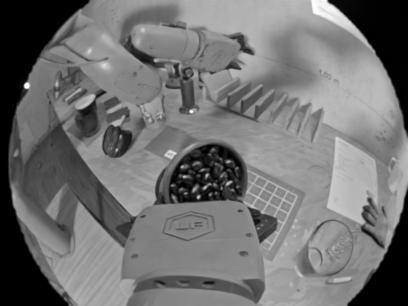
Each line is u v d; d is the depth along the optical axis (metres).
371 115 0.391
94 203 1.316
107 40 0.202
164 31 0.266
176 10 0.580
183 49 0.307
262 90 0.625
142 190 0.406
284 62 0.521
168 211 0.157
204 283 0.081
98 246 0.380
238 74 0.672
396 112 0.253
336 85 0.442
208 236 0.119
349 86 0.405
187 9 0.554
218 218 0.142
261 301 0.237
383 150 0.405
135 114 0.617
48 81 1.650
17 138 0.185
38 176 1.530
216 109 0.608
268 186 0.399
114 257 0.366
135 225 0.137
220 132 0.528
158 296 0.059
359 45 0.254
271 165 0.442
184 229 0.130
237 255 0.099
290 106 0.623
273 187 0.396
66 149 1.803
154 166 0.453
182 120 0.573
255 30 0.494
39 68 1.226
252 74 0.635
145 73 0.268
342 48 0.330
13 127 0.135
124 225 0.172
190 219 0.144
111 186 0.414
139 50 0.263
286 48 0.478
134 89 0.277
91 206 1.295
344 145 0.484
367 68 0.295
